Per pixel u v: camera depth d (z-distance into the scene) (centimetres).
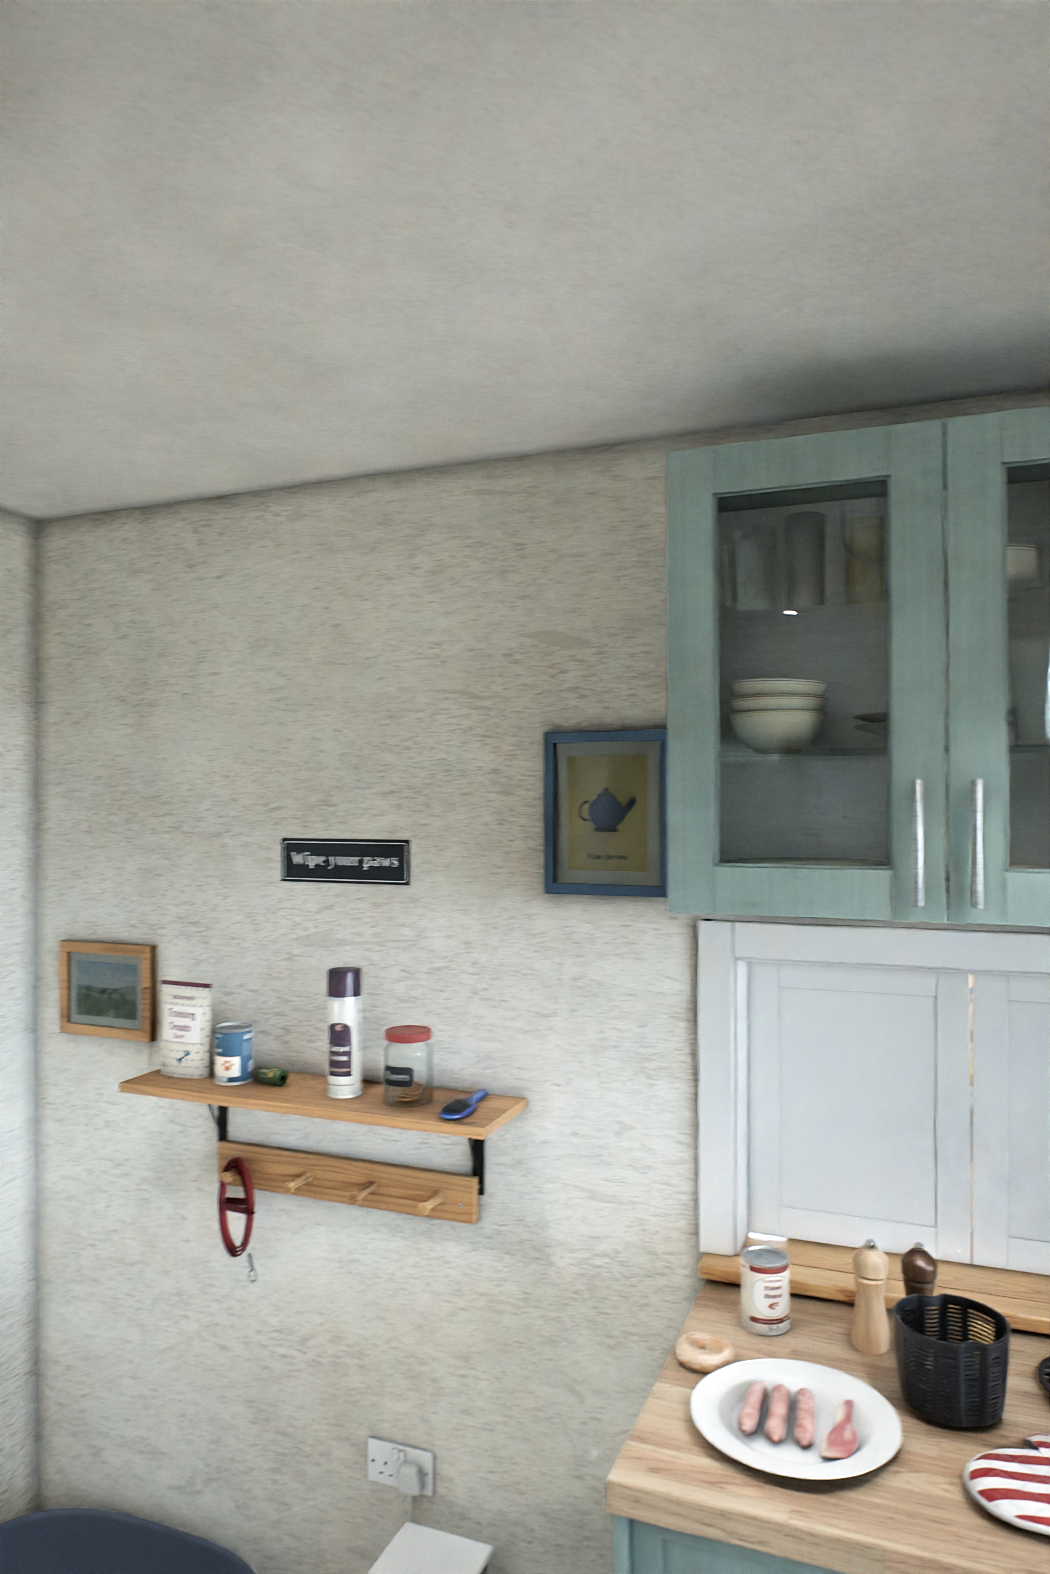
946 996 180.0
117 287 133.3
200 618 226.7
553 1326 195.7
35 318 141.8
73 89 95.9
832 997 187.2
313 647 216.1
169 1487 228.2
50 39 89.5
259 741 220.8
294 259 126.7
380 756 210.1
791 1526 119.2
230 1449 222.3
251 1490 220.3
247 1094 200.2
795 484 149.2
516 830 199.2
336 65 93.0
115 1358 233.9
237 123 101.0
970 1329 147.6
